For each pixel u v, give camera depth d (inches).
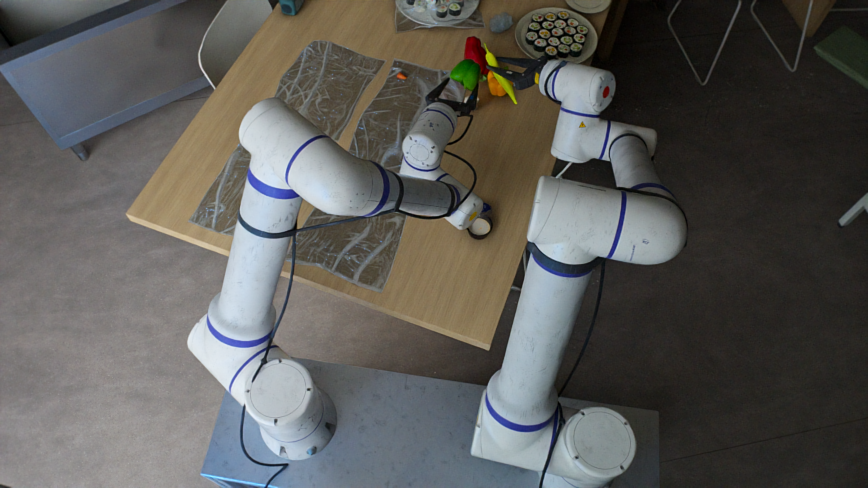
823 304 102.37
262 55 86.10
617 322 100.39
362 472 64.93
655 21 133.33
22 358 95.98
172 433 91.04
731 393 95.08
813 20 128.67
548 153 78.82
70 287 101.84
